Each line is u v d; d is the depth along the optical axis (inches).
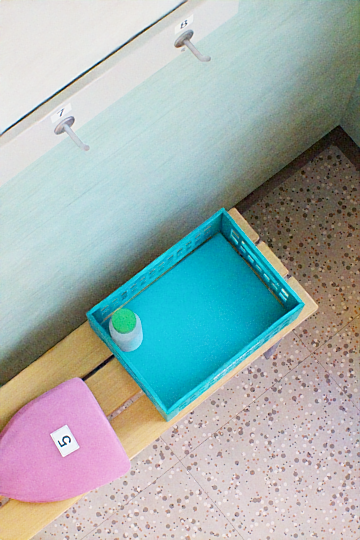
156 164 72.35
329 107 93.08
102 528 95.17
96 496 95.86
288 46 70.60
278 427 97.59
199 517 95.52
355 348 99.46
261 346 85.23
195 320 85.36
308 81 81.28
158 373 84.29
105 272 87.10
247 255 85.47
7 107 49.16
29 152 53.34
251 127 81.05
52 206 64.90
